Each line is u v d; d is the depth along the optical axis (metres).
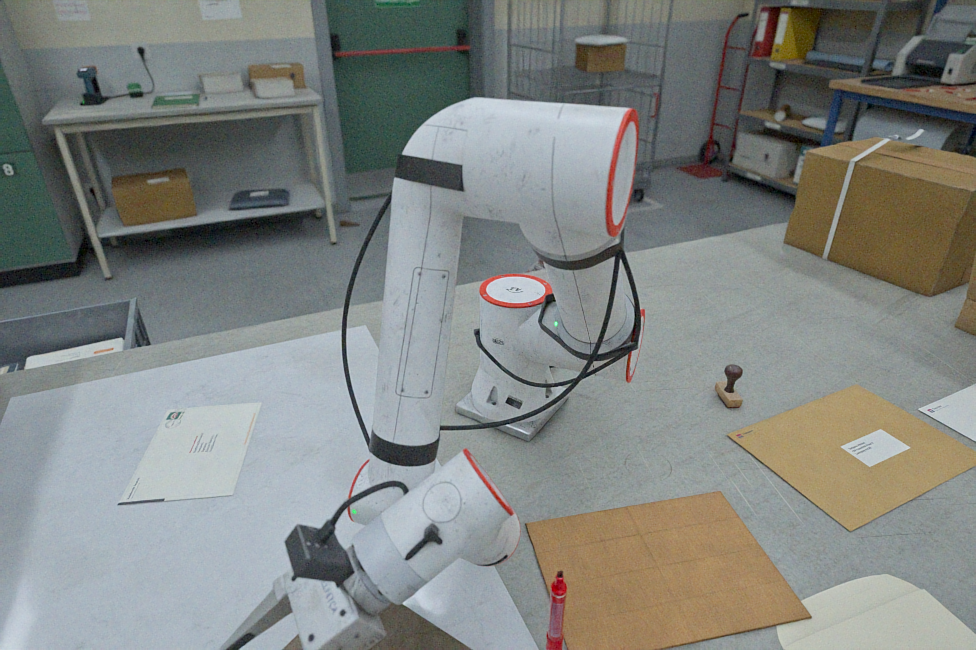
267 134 3.881
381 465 0.687
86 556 0.824
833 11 4.164
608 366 0.925
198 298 3.175
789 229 1.721
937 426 1.051
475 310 1.414
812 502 0.903
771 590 0.771
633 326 0.889
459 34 4.227
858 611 0.750
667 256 1.673
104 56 3.374
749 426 1.048
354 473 0.958
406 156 0.613
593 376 1.184
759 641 0.717
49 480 0.947
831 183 1.585
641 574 0.792
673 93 4.936
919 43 3.437
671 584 0.779
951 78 3.264
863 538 0.846
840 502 0.899
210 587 0.782
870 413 1.076
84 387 1.158
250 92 3.519
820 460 0.974
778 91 4.658
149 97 3.396
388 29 4.072
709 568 0.799
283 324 1.362
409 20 4.098
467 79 4.432
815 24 4.203
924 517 0.878
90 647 0.714
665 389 1.146
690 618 0.738
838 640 0.710
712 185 4.779
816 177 1.615
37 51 3.251
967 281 1.519
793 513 0.885
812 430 1.037
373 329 1.342
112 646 0.714
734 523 0.864
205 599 0.767
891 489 0.922
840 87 3.432
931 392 1.135
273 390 1.147
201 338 1.312
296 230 3.995
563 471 0.961
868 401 1.107
